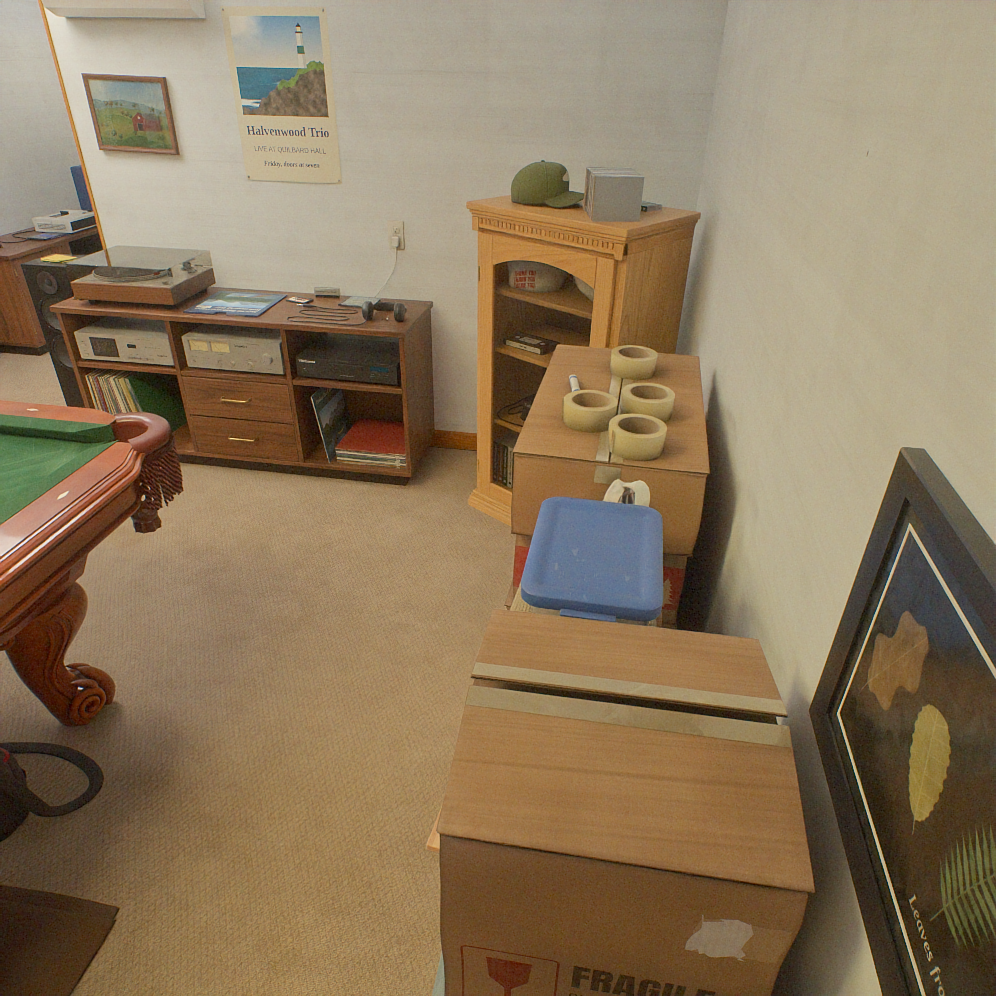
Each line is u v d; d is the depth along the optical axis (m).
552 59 2.588
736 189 1.781
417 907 1.586
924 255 0.632
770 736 0.701
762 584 1.091
